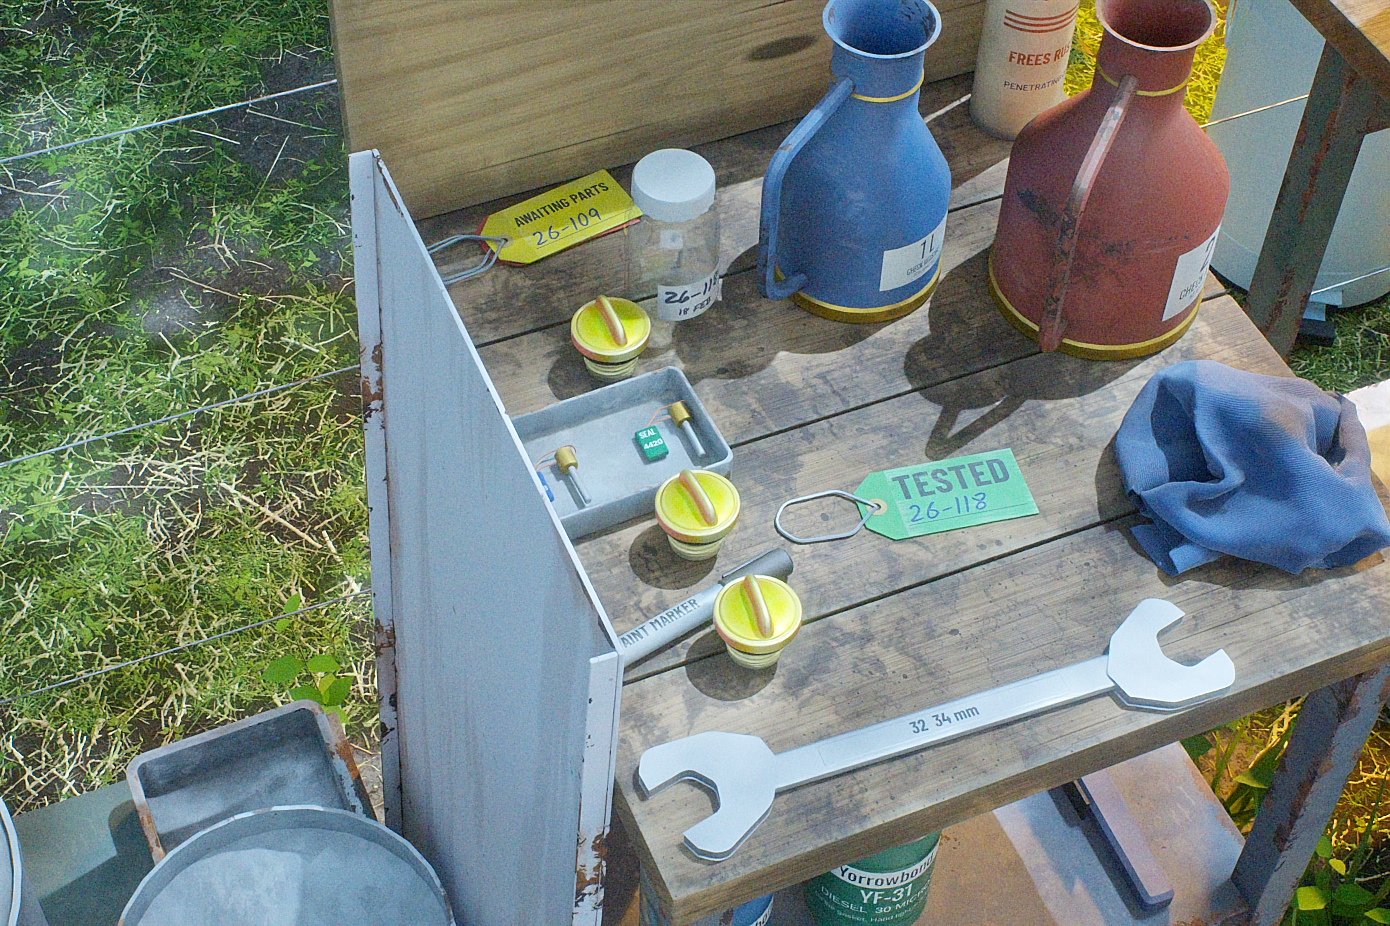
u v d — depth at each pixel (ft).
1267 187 8.427
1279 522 4.298
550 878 4.749
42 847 5.980
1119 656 4.213
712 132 5.182
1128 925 5.297
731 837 3.937
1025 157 4.624
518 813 4.895
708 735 4.079
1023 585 4.359
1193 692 4.161
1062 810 5.506
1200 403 4.404
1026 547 4.434
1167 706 4.164
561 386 4.690
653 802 4.017
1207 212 4.547
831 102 4.431
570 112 4.954
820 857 3.994
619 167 5.149
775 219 4.505
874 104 4.470
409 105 4.750
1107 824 5.404
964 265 4.953
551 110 4.926
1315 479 4.290
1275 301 6.444
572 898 4.592
